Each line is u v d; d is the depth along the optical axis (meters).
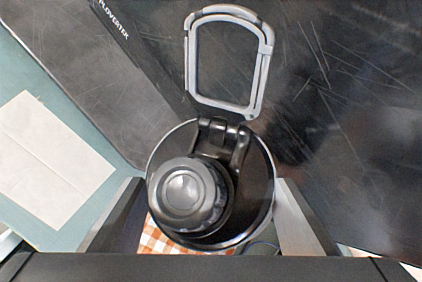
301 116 0.235
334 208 0.296
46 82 0.406
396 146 0.192
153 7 0.269
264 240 0.615
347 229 0.308
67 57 0.402
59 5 0.400
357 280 0.057
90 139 0.434
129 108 0.447
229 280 0.057
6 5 0.368
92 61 0.420
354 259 0.062
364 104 0.186
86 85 0.414
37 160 0.396
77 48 0.410
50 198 0.402
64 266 0.060
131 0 0.286
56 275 0.058
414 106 0.165
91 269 0.059
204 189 0.103
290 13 0.177
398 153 0.195
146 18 0.290
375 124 0.191
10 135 0.381
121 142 0.438
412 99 0.163
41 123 0.400
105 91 0.428
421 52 0.144
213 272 0.059
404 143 0.186
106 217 0.094
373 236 0.283
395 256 0.283
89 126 0.434
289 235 0.103
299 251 0.091
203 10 0.098
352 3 0.150
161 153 0.140
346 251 0.774
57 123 0.411
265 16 0.192
